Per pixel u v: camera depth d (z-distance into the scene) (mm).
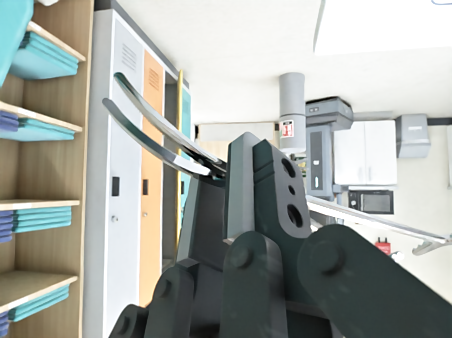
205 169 92
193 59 2052
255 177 79
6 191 1279
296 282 53
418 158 3632
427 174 3598
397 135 3584
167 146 2198
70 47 1328
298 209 74
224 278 61
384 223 113
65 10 1348
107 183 1288
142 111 81
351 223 3748
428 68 2148
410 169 3643
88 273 1272
